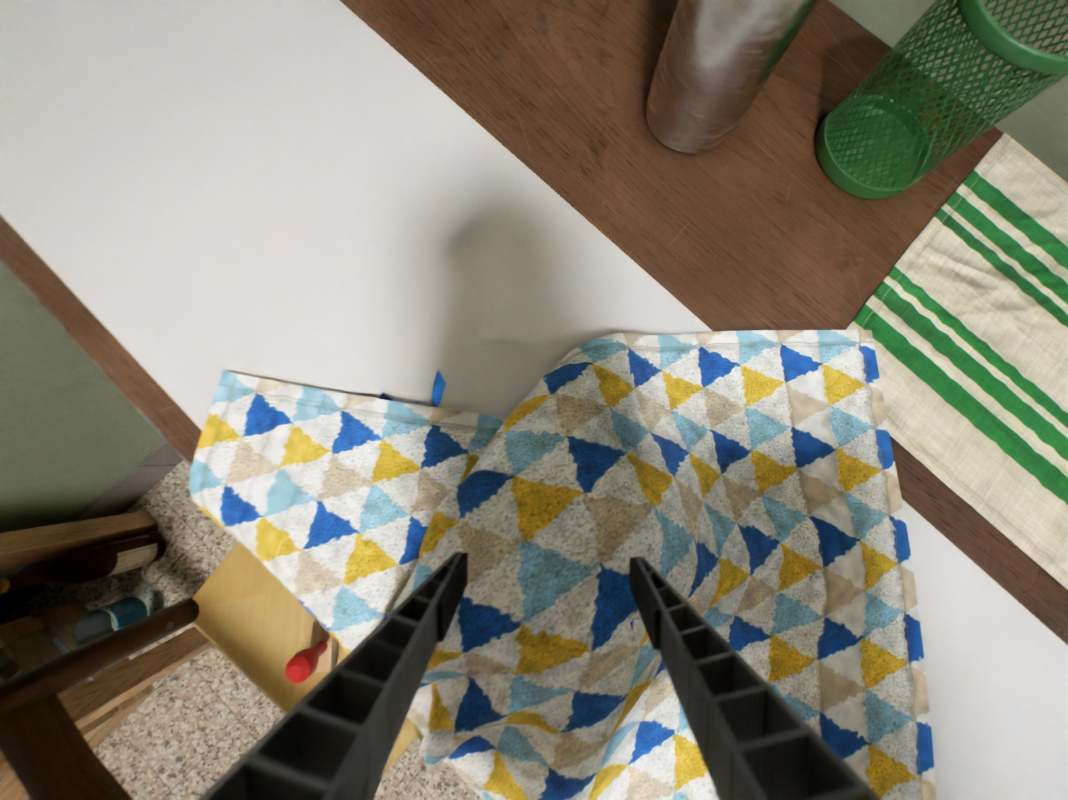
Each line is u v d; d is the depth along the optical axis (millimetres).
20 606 886
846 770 60
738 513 212
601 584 139
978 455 242
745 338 244
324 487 218
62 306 234
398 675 80
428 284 245
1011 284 263
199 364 230
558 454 168
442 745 174
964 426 244
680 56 216
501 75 274
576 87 275
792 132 277
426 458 220
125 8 269
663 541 154
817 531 218
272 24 272
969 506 237
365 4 280
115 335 231
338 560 210
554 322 244
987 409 247
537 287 248
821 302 256
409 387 233
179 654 733
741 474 226
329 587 207
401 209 253
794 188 269
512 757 182
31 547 686
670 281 253
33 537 700
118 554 808
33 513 744
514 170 261
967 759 212
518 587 142
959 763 212
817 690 211
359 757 63
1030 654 223
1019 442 244
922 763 207
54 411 632
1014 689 219
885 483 232
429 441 220
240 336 234
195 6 272
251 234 245
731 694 75
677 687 90
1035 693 219
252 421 222
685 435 218
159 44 265
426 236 250
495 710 158
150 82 260
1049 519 237
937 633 223
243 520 213
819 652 213
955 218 269
